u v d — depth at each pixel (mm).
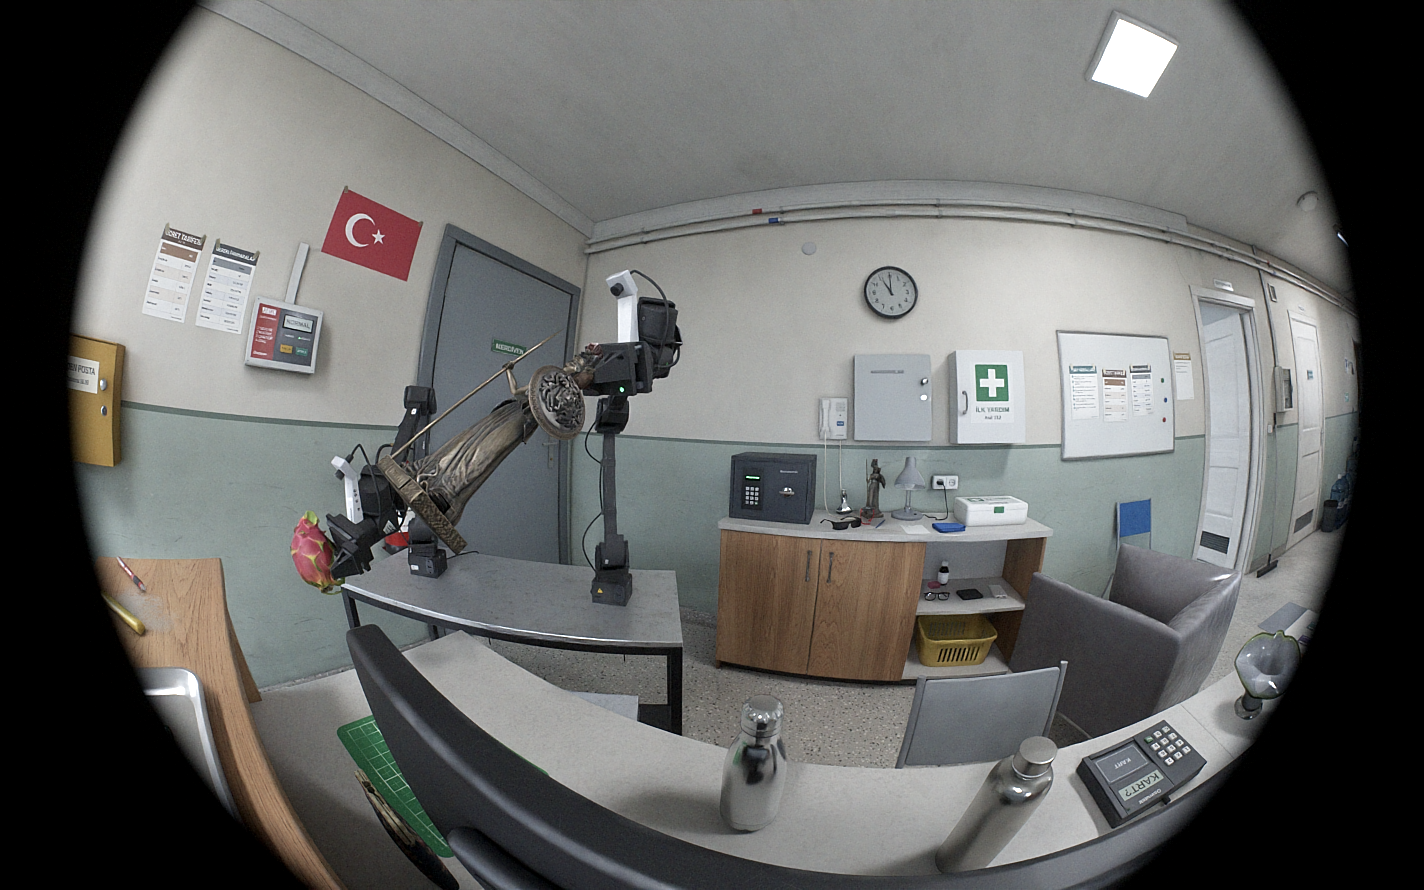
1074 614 680
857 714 1127
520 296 1979
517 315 1966
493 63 1010
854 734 1005
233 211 457
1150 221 1214
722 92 1322
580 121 1471
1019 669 830
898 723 1019
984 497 1474
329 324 955
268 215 611
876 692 1258
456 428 1578
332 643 761
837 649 1359
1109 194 1280
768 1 840
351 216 973
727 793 259
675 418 2210
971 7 649
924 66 1000
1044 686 359
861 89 1211
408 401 788
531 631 687
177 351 320
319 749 142
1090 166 1157
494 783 64
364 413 1121
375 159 1009
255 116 393
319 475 899
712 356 2173
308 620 695
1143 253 1261
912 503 1716
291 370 770
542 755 337
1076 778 147
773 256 2112
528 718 411
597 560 882
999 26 676
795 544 1488
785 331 2043
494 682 479
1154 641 347
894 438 1717
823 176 1893
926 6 718
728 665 1566
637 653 716
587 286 2558
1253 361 762
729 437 2087
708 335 2196
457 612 682
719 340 2169
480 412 1726
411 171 1203
